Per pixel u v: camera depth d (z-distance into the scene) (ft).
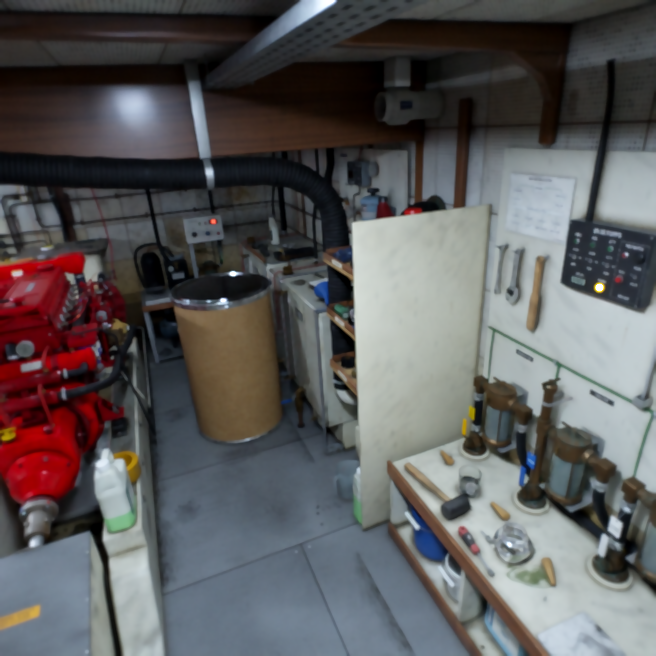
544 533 5.148
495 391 5.572
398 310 5.674
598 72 4.067
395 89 5.806
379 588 6.060
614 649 3.986
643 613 4.267
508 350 5.833
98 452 9.410
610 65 3.787
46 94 4.849
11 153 4.646
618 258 4.043
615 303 4.319
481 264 5.910
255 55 3.165
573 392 4.998
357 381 5.869
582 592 4.489
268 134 5.841
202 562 6.581
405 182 7.180
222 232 12.227
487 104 5.380
